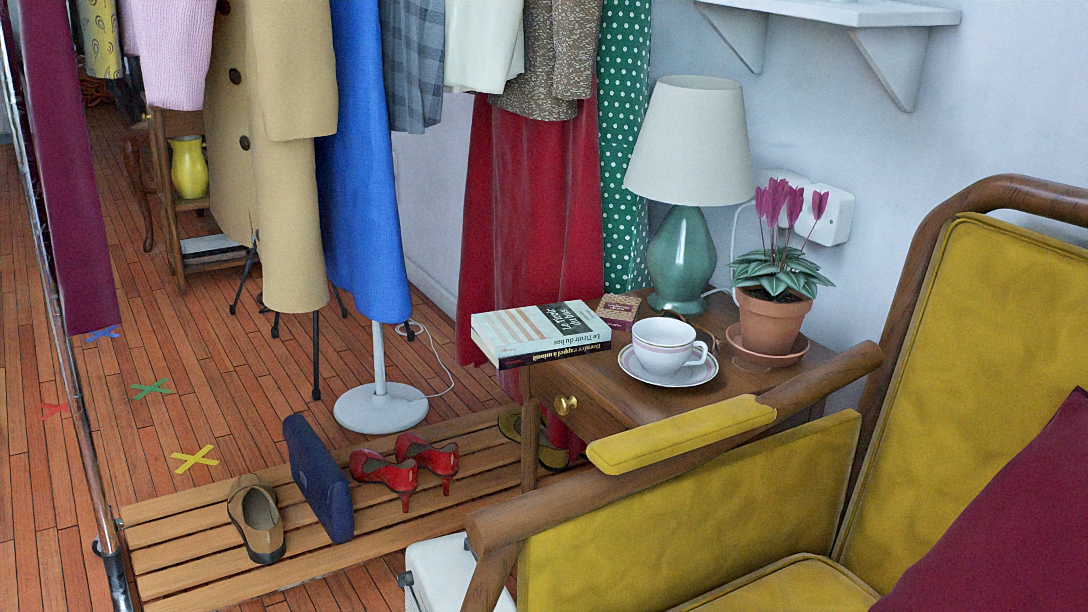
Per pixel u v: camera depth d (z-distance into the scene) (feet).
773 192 3.969
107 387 7.395
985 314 3.303
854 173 4.233
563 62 4.141
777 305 3.978
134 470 6.322
